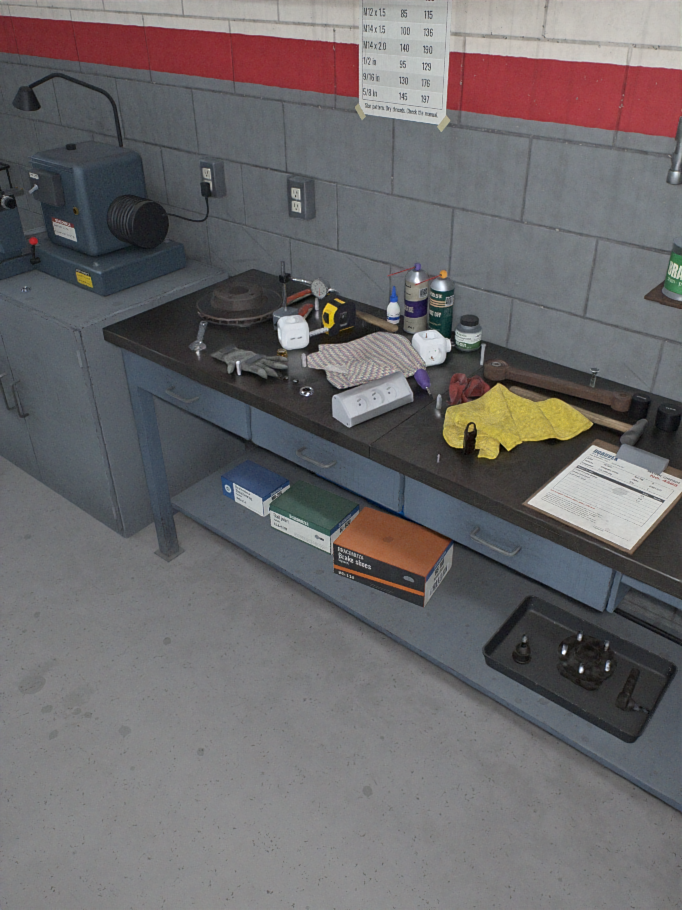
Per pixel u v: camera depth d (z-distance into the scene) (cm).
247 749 208.9
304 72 217.3
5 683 228.7
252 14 220.2
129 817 193.2
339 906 174.8
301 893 177.3
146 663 234.2
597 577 149.6
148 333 222.8
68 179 247.6
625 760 179.6
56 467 290.6
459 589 227.2
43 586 262.8
